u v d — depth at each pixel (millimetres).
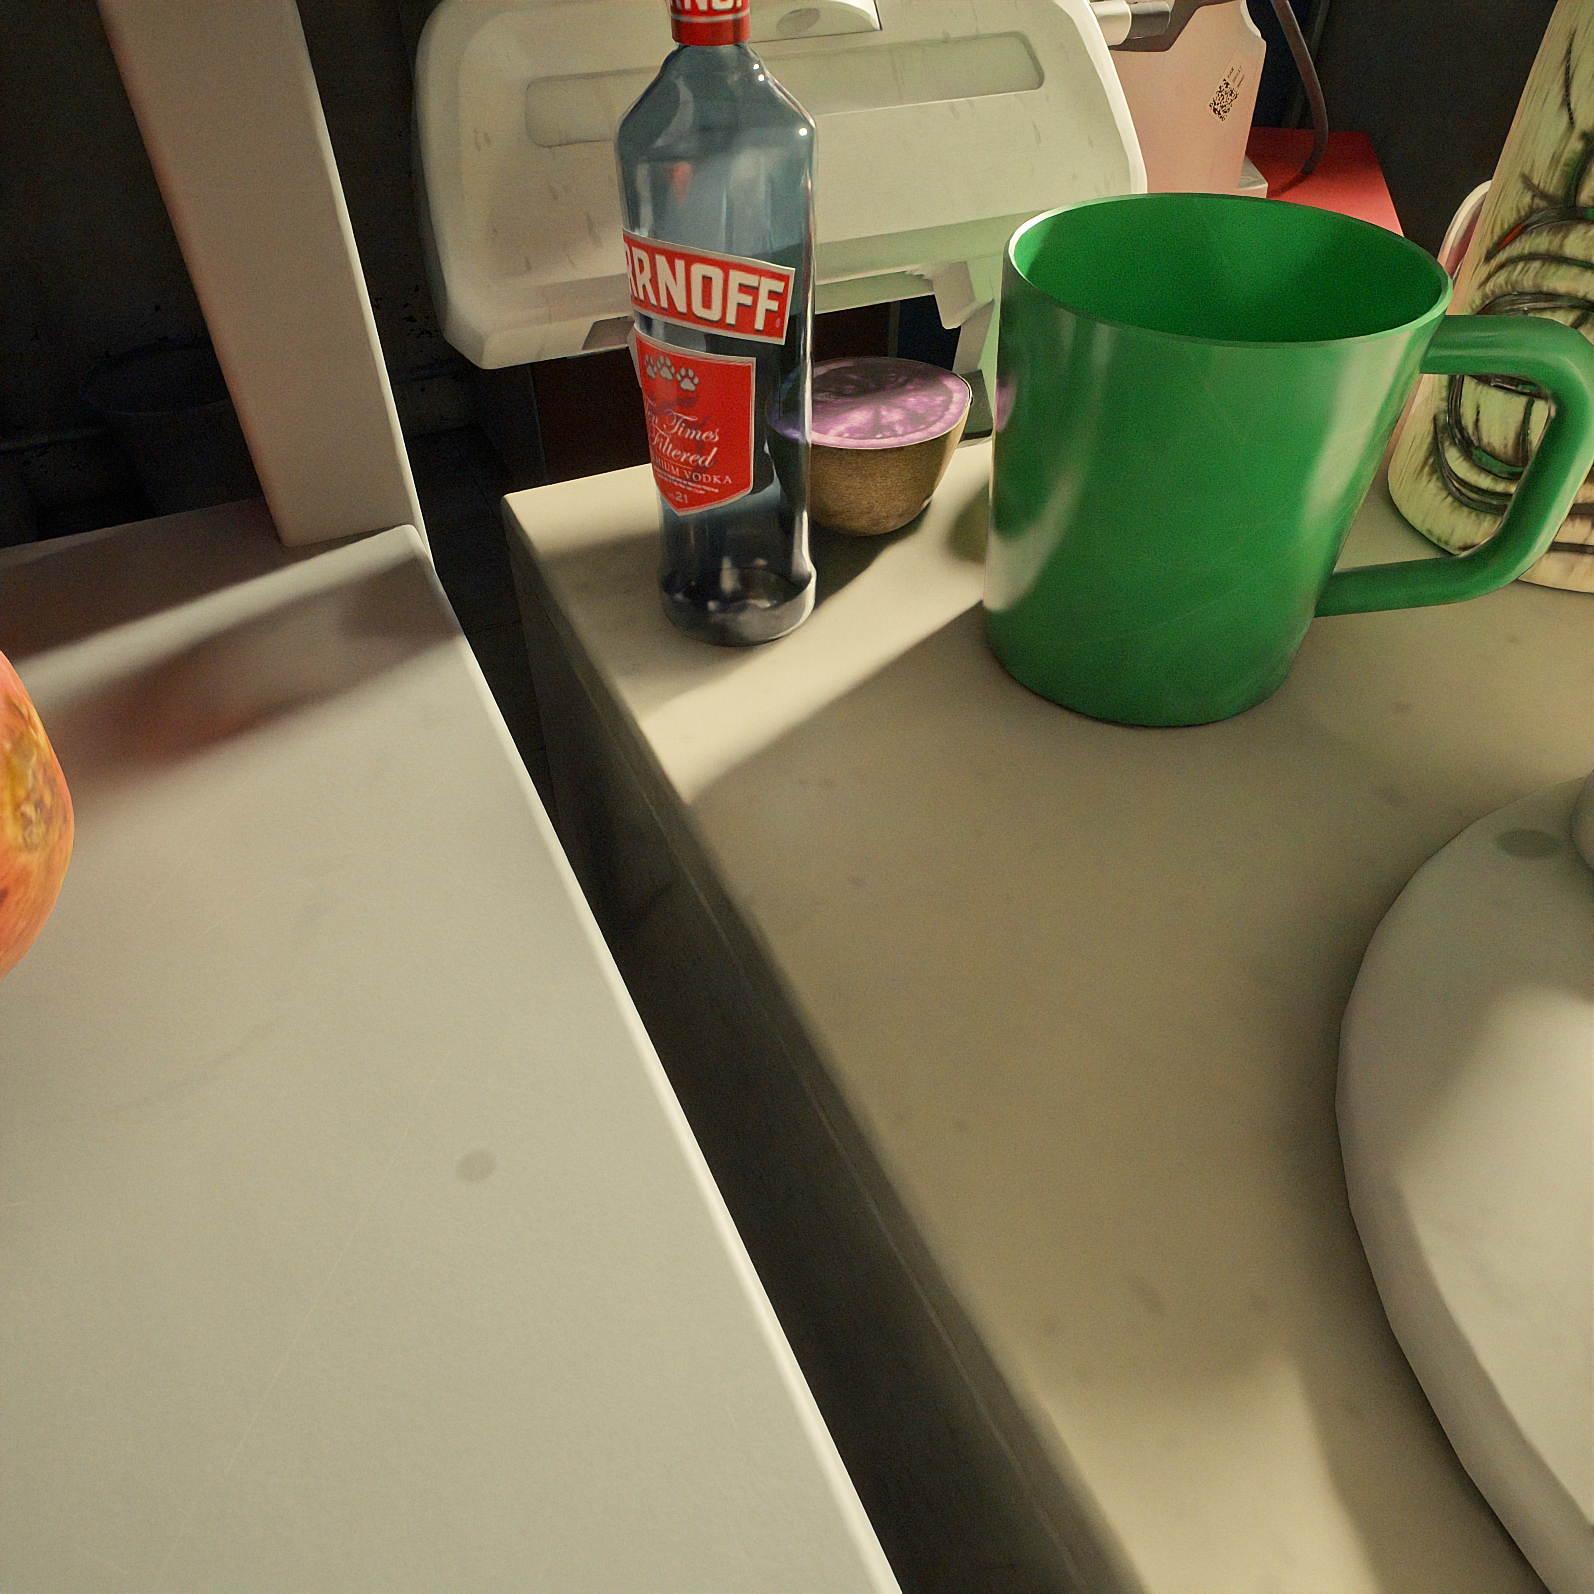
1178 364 211
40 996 167
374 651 227
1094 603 252
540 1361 131
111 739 208
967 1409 189
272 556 252
